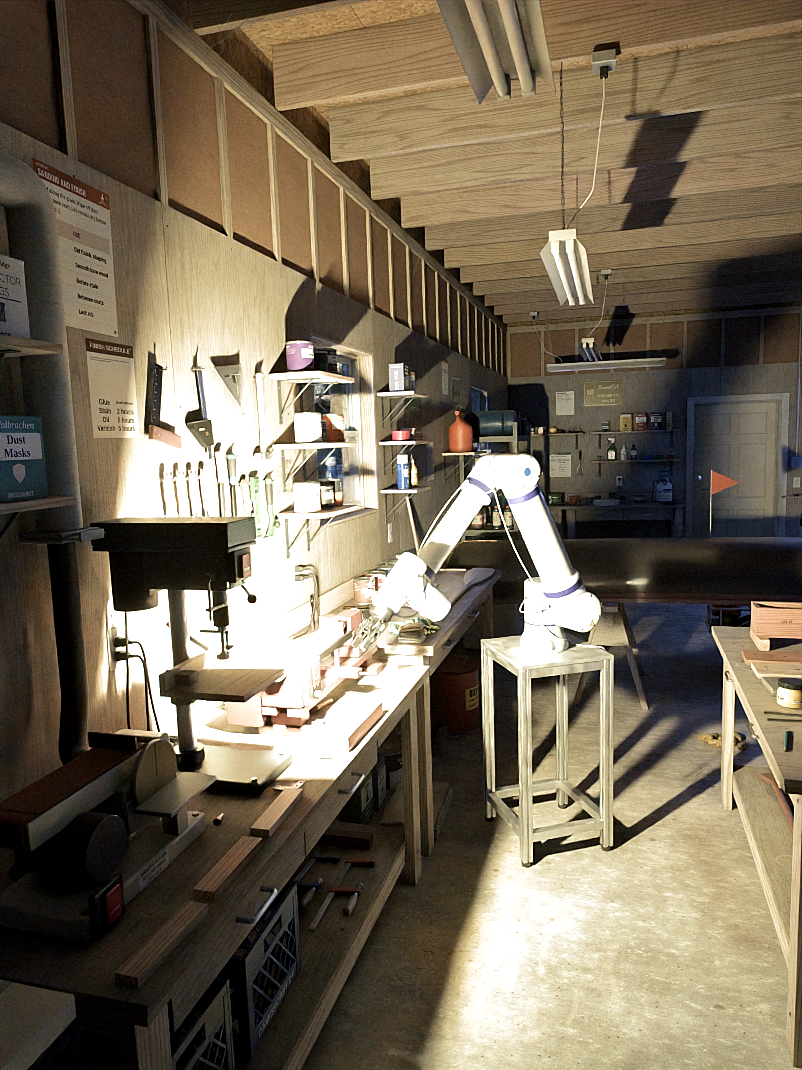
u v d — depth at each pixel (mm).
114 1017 1184
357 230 4043
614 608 4560
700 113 3703
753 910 2676
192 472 2405
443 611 2612
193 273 2465
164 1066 1294
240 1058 1876
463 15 1380
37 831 1332
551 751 4086
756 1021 2172
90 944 1312
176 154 2400
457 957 2481
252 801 1823
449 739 4296
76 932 1313
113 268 2075
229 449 2696
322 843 2864
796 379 8408
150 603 1964
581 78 3272
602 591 4666
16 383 1746
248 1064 1857
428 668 2858
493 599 5015
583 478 9180
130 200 2148
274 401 3044
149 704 2244
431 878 2935
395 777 3689
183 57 2436
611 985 2333
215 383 2601
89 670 1990
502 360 8864
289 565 3188
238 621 2765
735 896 2759
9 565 1728
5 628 1718
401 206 4765
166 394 2322
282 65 3007
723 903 2721
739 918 2634
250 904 1593
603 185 4428
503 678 5360
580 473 9182
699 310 8640
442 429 5903
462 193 4653
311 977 2153
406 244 4912
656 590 4546
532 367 9191
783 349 8421
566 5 2698
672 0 2605
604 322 8881
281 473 3108
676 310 8355
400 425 4781
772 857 2684
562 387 9108
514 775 3810
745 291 7568
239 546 1869
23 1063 1014
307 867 2693
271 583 3025
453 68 2831
